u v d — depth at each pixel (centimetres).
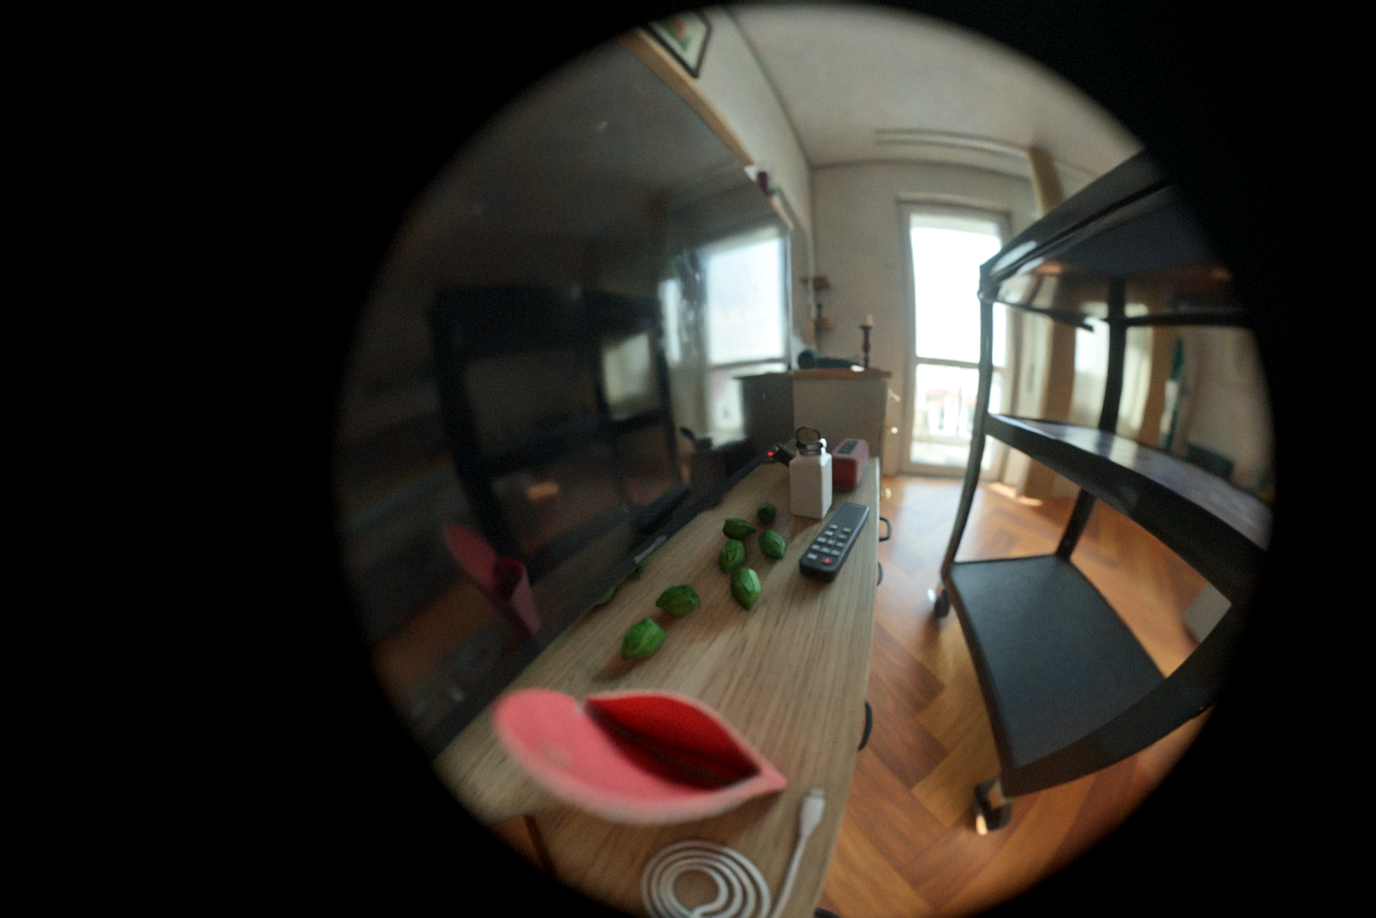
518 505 9.5
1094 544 81.3
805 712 13.3
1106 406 42.3
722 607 23.1
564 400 12.1
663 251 16.7
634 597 23.0
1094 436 34.6
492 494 7.8
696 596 22.6
